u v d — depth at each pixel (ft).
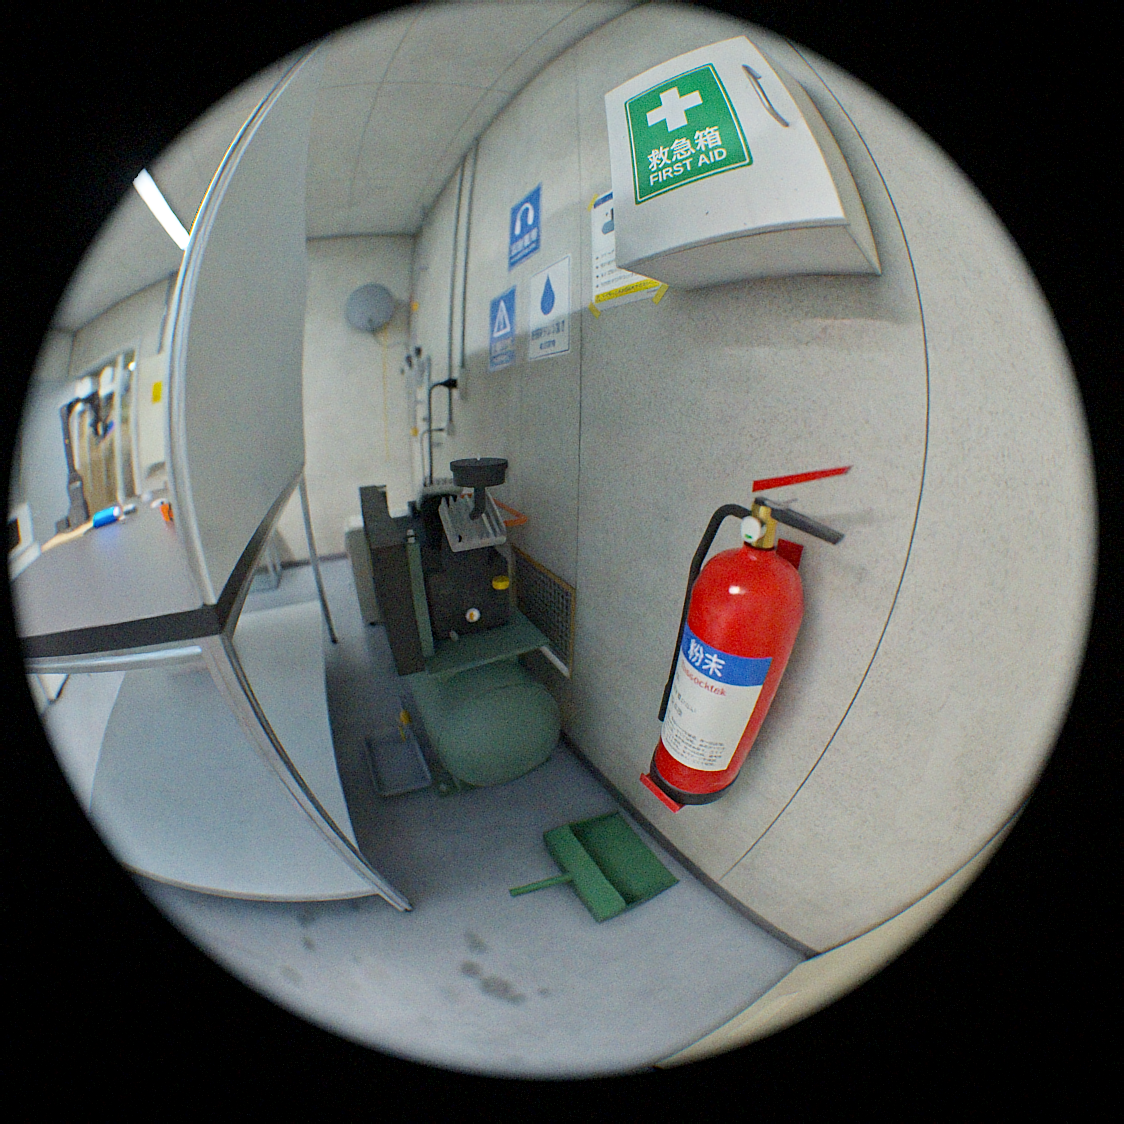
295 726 2.771
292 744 2.549
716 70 0.455
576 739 3.589
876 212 0.626
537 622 4.011
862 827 0.978
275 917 1.086
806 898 1.116
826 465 1.267
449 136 3.323
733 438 1.664
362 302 6.698
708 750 1.370
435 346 6.058
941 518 0.829
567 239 2.417
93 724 1.432
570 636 3.364
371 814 2.667
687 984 0.983
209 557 0.824
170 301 4.081
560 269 2.579
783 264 1.056
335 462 8.007
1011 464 0.487
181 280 0.473
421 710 2.811
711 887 1.912
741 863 1.693
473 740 2.381
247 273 0.999
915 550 0.947
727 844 1.832
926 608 0.902
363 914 1.560
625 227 1.326
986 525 0.636
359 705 4.146
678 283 1.580
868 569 1.147
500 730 2.437
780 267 1.094
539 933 1.682
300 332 3.560
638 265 1.404
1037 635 0.337
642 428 2.200
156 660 0.706
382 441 8.471
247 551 1.331
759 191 0.747
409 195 5.109
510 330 3.478
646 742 2.575
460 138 3.435
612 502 2.571
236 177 0.419
